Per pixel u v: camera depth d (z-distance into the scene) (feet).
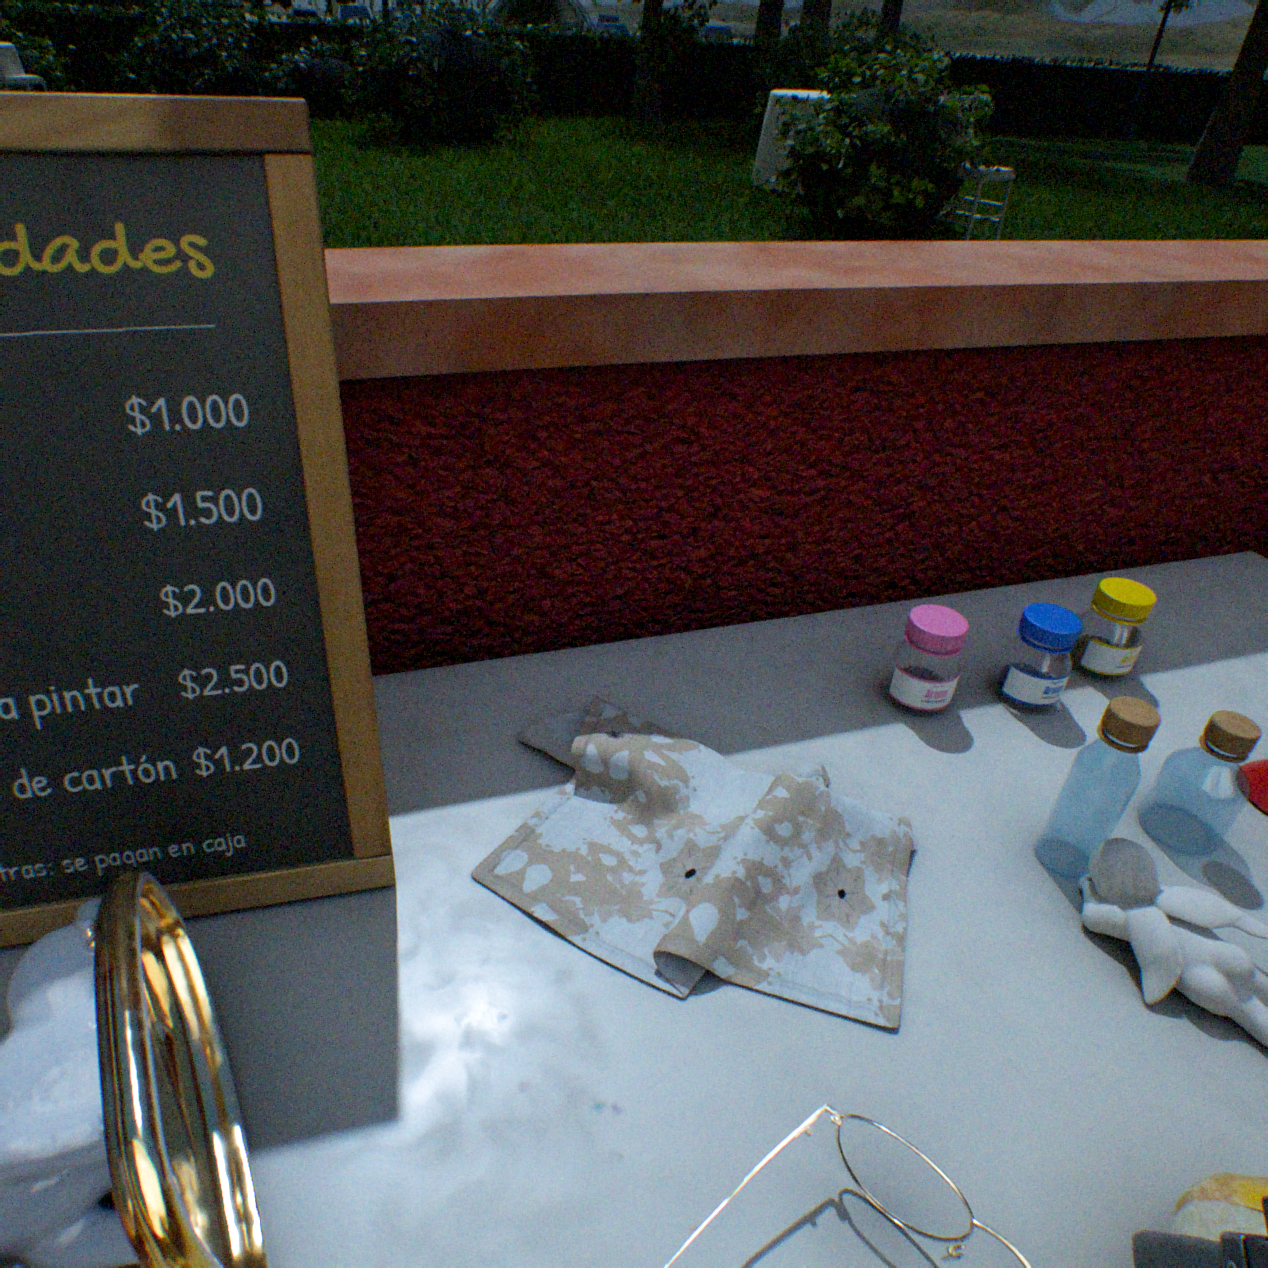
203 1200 0.968
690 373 1.791
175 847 1.313
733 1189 1.072
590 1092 1.164
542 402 1.732
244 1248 0.972
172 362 1.097
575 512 1.891
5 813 1.233
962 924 1.413
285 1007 1.243
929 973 1.335
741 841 1.396
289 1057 1.184
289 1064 1.176
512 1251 1.006
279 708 1.282
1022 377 2.045
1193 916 1.307
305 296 1.098
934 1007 1.288
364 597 1.852
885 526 2.172
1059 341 1.971
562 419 1.764
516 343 1.612
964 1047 1.238
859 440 2.007
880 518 2.153
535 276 1.697
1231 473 2.448
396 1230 1.018
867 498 2.107
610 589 2.030
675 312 1.669
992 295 1.853
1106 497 2.350
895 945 1.368
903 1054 1.226
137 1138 0.806
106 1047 0.894
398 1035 1.217
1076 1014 1.287
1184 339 2.128
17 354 1.052
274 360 1.125
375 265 1.719
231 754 1.287
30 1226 0.906
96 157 1.006
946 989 1.314
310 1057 1.185
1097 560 2.480
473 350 1.596
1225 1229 0.920
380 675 1.882
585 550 1.952
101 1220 0.944
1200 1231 0.932
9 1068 0.961
